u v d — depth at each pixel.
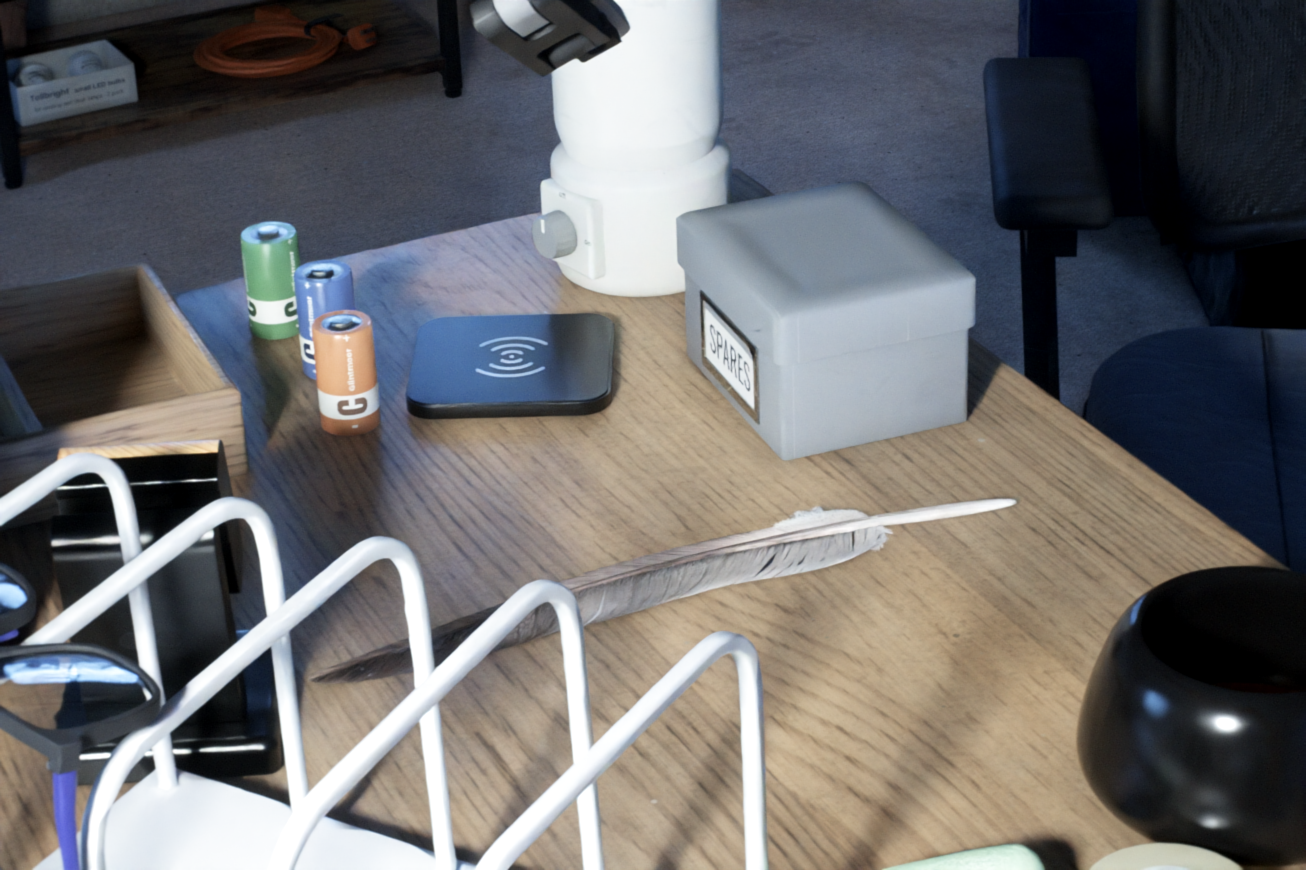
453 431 1.249
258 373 1.305
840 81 3.676
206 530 0.875
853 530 1.158
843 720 1.040
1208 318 2.990
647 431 1.243
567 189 1.352
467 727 1.045
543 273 1.390
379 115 3.625
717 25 1.329
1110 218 1.585
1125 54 3.173
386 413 1.266
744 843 0.976
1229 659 1.028
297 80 3.590
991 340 3.003
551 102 3.644
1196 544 1.142
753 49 3.789
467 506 1.190
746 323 1.213
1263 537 1.690
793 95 3.638
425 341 1.311
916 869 0.915
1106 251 3.190
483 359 1.293
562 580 1.134
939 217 3.287
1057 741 1.024
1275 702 0.929
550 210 1.364
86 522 0.972
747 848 0.863
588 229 1.343
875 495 1.186
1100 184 1.599
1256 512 1.716
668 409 1.260
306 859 0.947
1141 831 0.957
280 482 1.213
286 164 3.492
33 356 1.312
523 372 1.280
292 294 1.329
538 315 1.331
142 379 1.288
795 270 1.220
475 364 1.289
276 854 0.737
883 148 3.474
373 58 3.650
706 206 1.352
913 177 3.392
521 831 0.729
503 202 3.366
